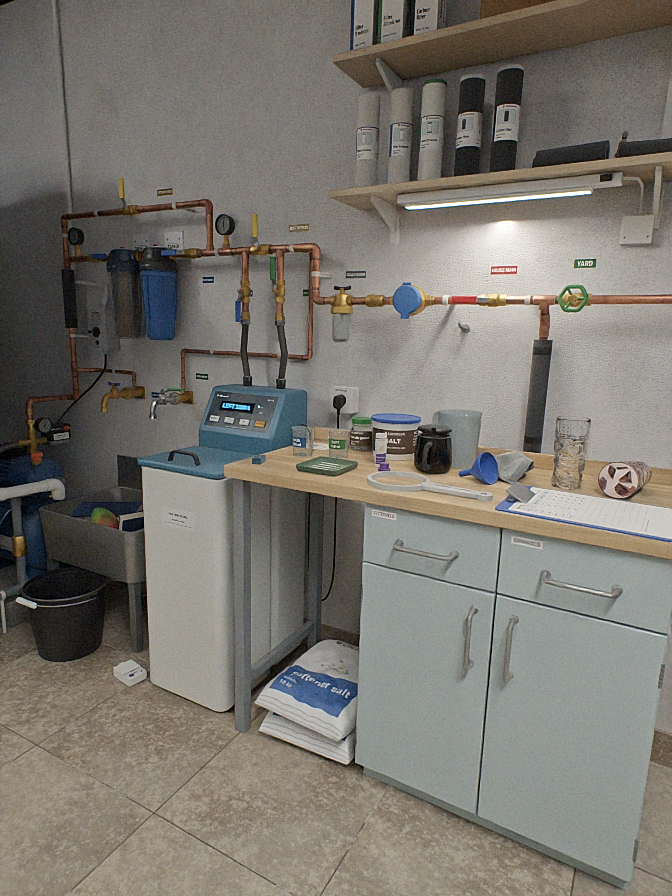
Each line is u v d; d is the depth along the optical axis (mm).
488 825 1387
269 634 1917
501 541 1296
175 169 2109
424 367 1768
